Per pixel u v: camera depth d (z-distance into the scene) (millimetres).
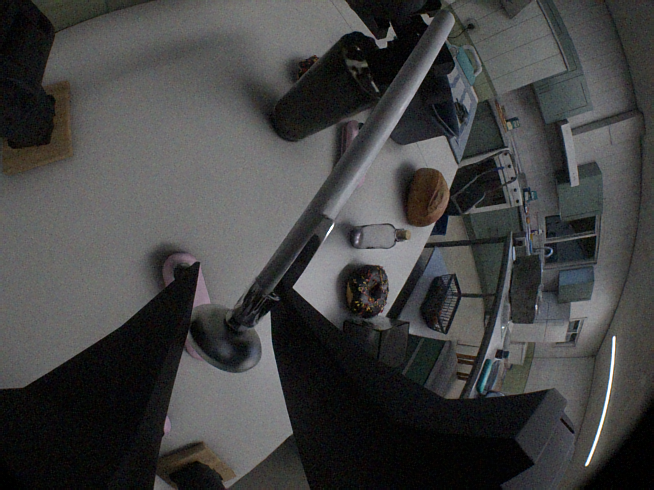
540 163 2178
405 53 136
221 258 270
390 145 515
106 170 212
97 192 203
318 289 338
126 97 234
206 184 277
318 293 337
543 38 832
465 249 2890
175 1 284
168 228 242
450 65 128
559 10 1145
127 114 233
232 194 294
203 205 270
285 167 346
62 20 169
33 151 151
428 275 1765
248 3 366
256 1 378
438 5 115
